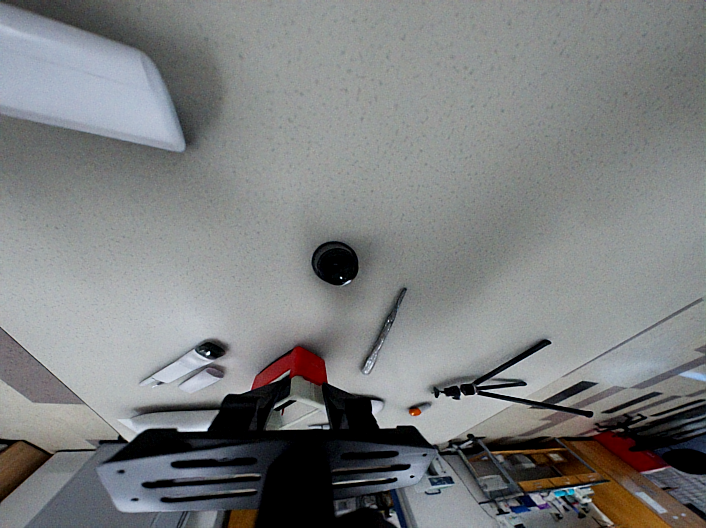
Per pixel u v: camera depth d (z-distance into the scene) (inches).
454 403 16.64
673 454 111.13
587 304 9.98
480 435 111.77
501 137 5.07
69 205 4.96
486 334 10.66
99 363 8.71
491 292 8.65
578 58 4.31
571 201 6.39
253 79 3.98
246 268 6.60
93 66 2.95
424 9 3.67
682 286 9.91
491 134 5.01
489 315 9.65
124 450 3.27
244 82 3.99
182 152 4.56
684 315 53.25
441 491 100.83
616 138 5.38
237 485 3.77
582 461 124.33
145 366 9.19
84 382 9.43
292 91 4.14
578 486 103.28
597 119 5.06
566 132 5.16
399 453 4.23
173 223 5.49
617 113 5.02
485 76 4.33
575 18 3.94
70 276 6.10
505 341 11.33
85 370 8.90
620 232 7.38
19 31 2.65
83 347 8.01
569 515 110.40
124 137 3.85
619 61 4.41
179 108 4.12
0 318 6.75
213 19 3.48
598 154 5.59
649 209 6.90
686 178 6.33
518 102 4.67
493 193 5.95
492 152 5.26
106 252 5.77
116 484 3.20
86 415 51.38
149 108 3.35
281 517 2.80
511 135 5.07
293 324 8.53
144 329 7.77
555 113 4.88
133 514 43.59
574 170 5.79
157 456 3.08
